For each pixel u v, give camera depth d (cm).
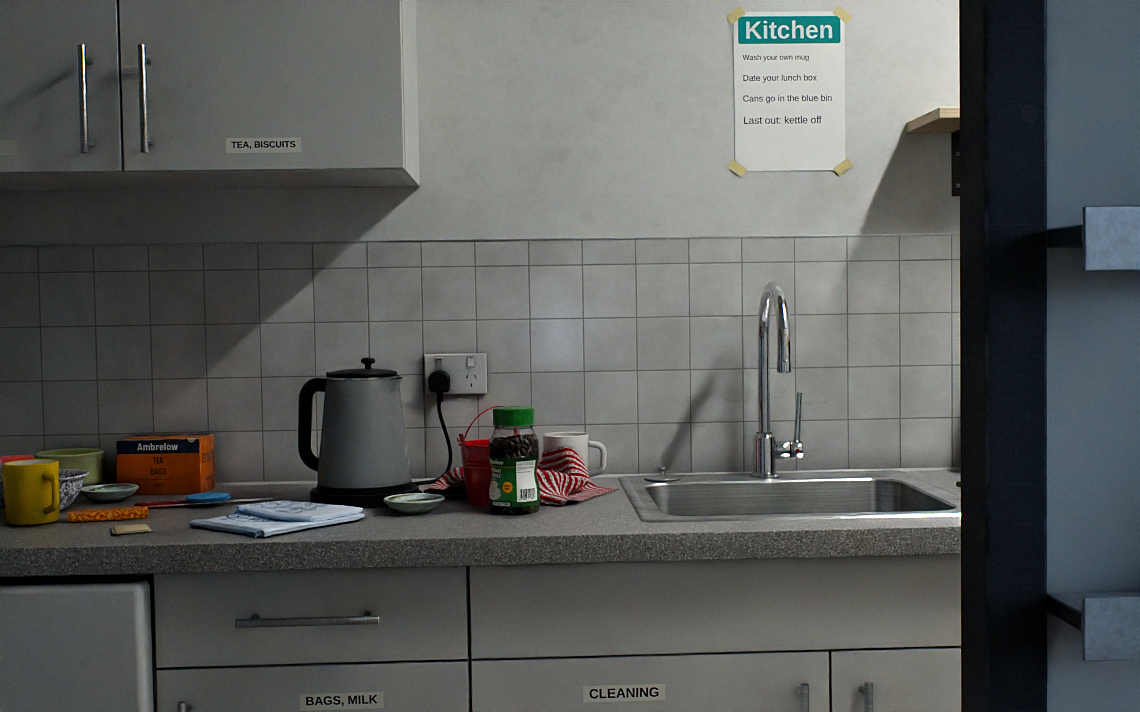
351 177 225.2
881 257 247.9
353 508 202.1
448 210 244.7
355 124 211.7
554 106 244.8
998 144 81.3
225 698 188.6
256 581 188.1
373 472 213.9
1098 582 83.3
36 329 241.4
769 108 246.4
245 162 211.1
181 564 183.5
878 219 248.4
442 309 244.6
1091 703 83.6
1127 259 76.5
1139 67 82.1
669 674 191.4
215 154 210.8
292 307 243.3
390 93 211.7
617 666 191.0
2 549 182.3
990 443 82.0
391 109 211.8
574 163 245.4
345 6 210.8
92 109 209.7
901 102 247.7
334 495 213.1
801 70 246.4
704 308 246.8
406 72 218.8
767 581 191.4
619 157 245.7
